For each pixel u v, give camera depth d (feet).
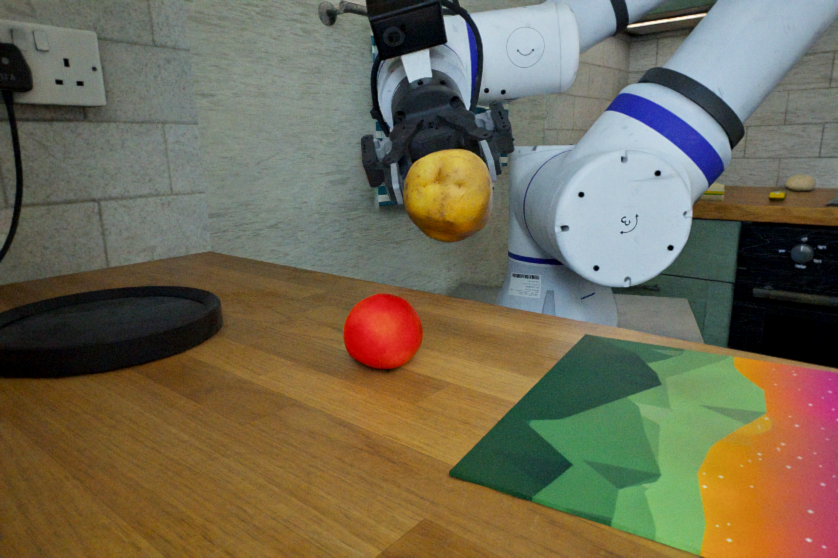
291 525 0.787
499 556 0.721
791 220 4.289
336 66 3.409
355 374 1.302
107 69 2.435
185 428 1.067
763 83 2.130
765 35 2.073
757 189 5.774
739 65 2.093
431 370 1.316
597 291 2.877
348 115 3.531
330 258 3.573
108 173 2.491
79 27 2.337
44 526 0.800
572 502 0.811
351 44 3.475
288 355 1.430
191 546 0.751
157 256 2.703
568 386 1.194
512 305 2.963
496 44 2.103
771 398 1.124
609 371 1.268
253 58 2.983
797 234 4.276
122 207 2.553
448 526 0.779
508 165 5.023
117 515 0.819
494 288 3.848
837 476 0.865
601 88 6.198
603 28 2.556
